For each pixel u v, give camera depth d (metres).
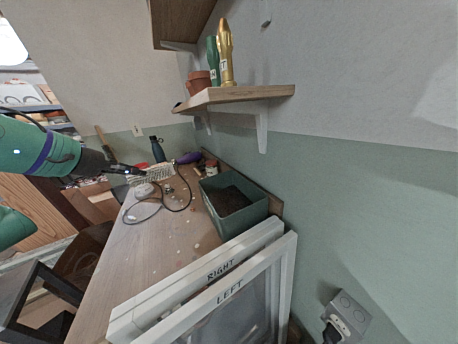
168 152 1.255
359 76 0.177
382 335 0.250
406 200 0.172
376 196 0.198
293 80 0.259
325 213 0.281
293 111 0.278
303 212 0.335
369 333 0.272
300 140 0.283
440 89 0.130
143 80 0.983
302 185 0.313
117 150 1.059
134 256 0.369
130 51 0.897
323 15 0.192
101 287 0.307
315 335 0.448
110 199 1.453
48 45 0.737
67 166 0.269
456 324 0.165
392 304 0.220
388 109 0.163
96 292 0.299
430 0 0.122
